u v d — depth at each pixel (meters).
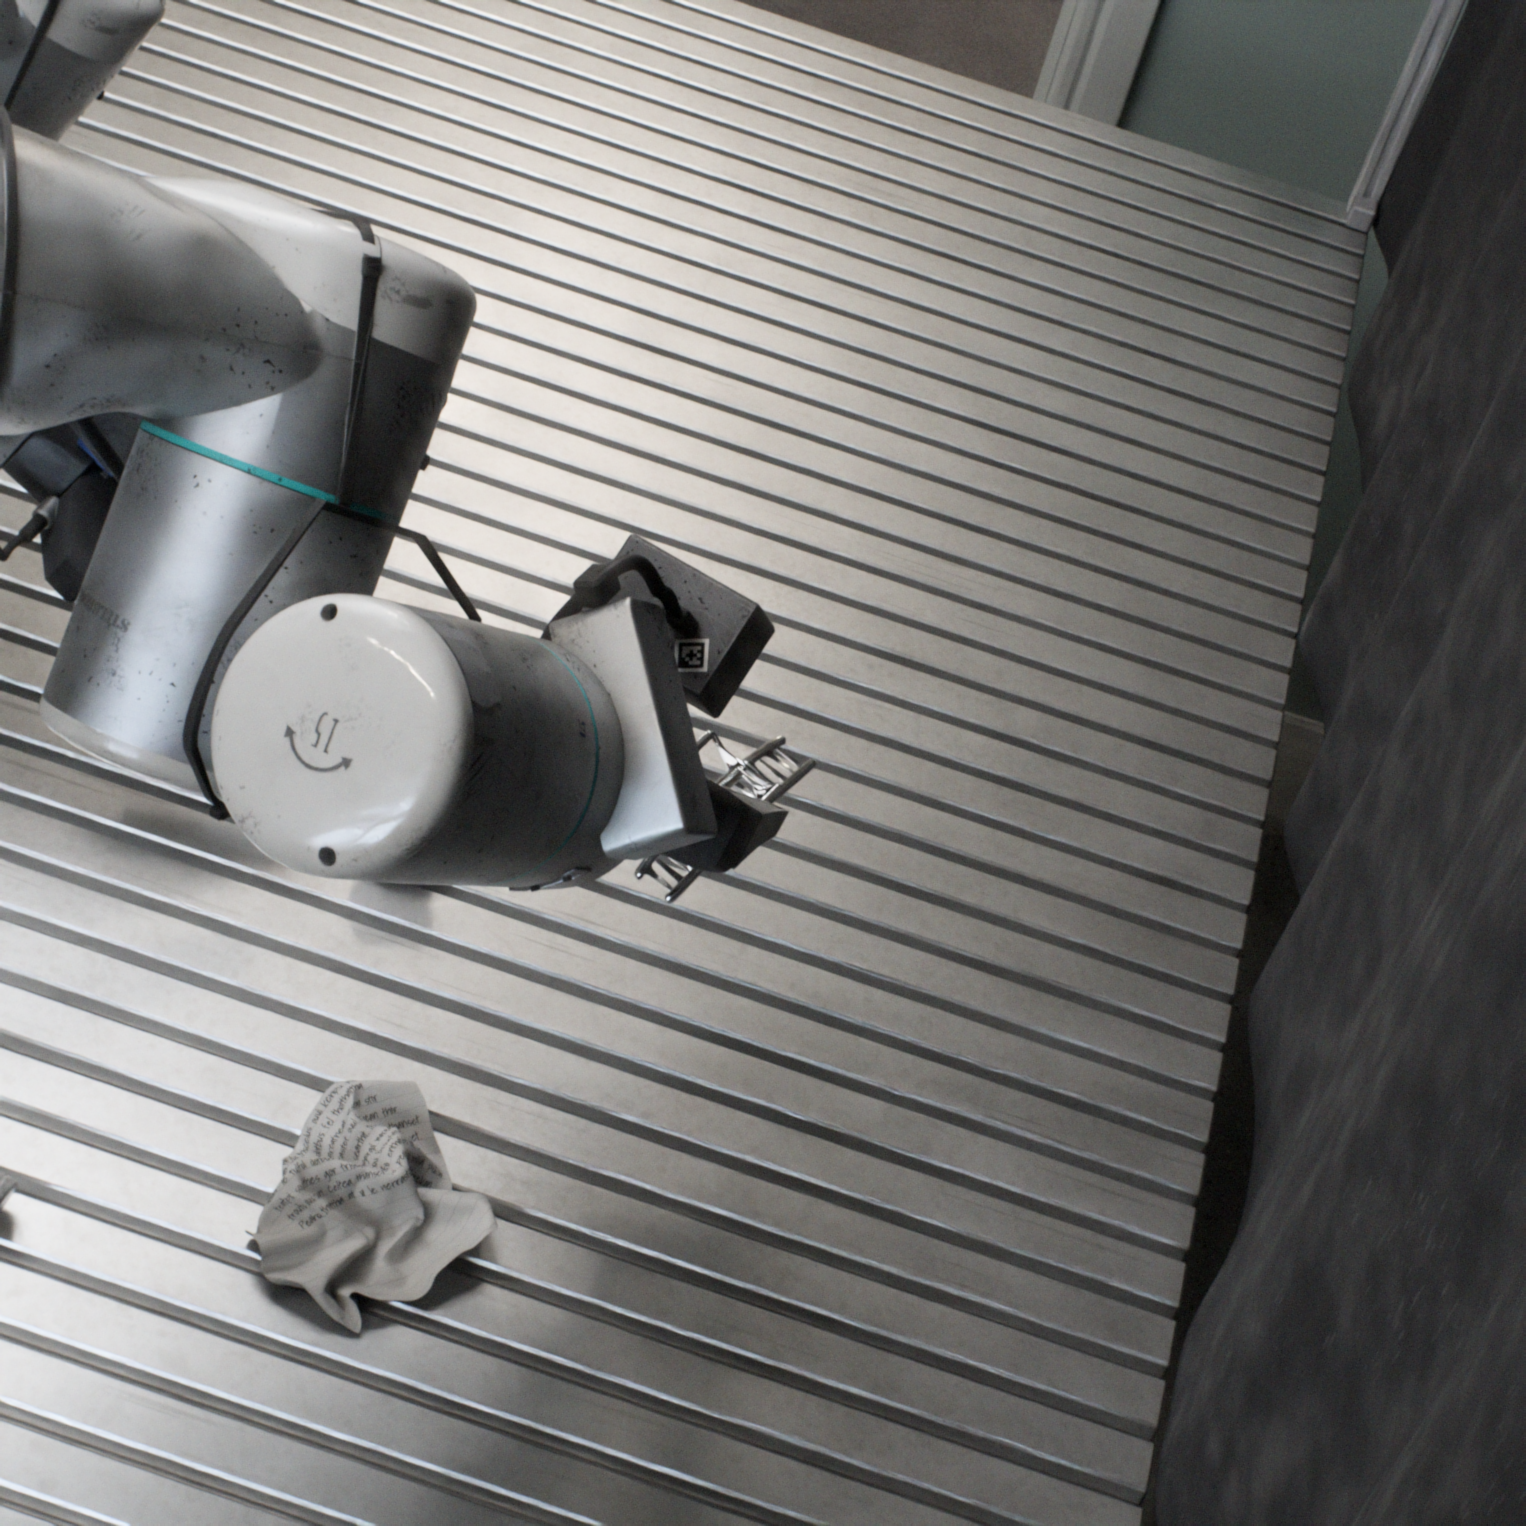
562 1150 1.319
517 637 1.052
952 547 1.709
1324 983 1.360
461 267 1.802
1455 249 1.745
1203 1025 1.470
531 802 1.014
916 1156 1.365
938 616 1.660
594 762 1.059
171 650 1.006
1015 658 1.656
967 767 1.576
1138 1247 1.355
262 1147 1.282
